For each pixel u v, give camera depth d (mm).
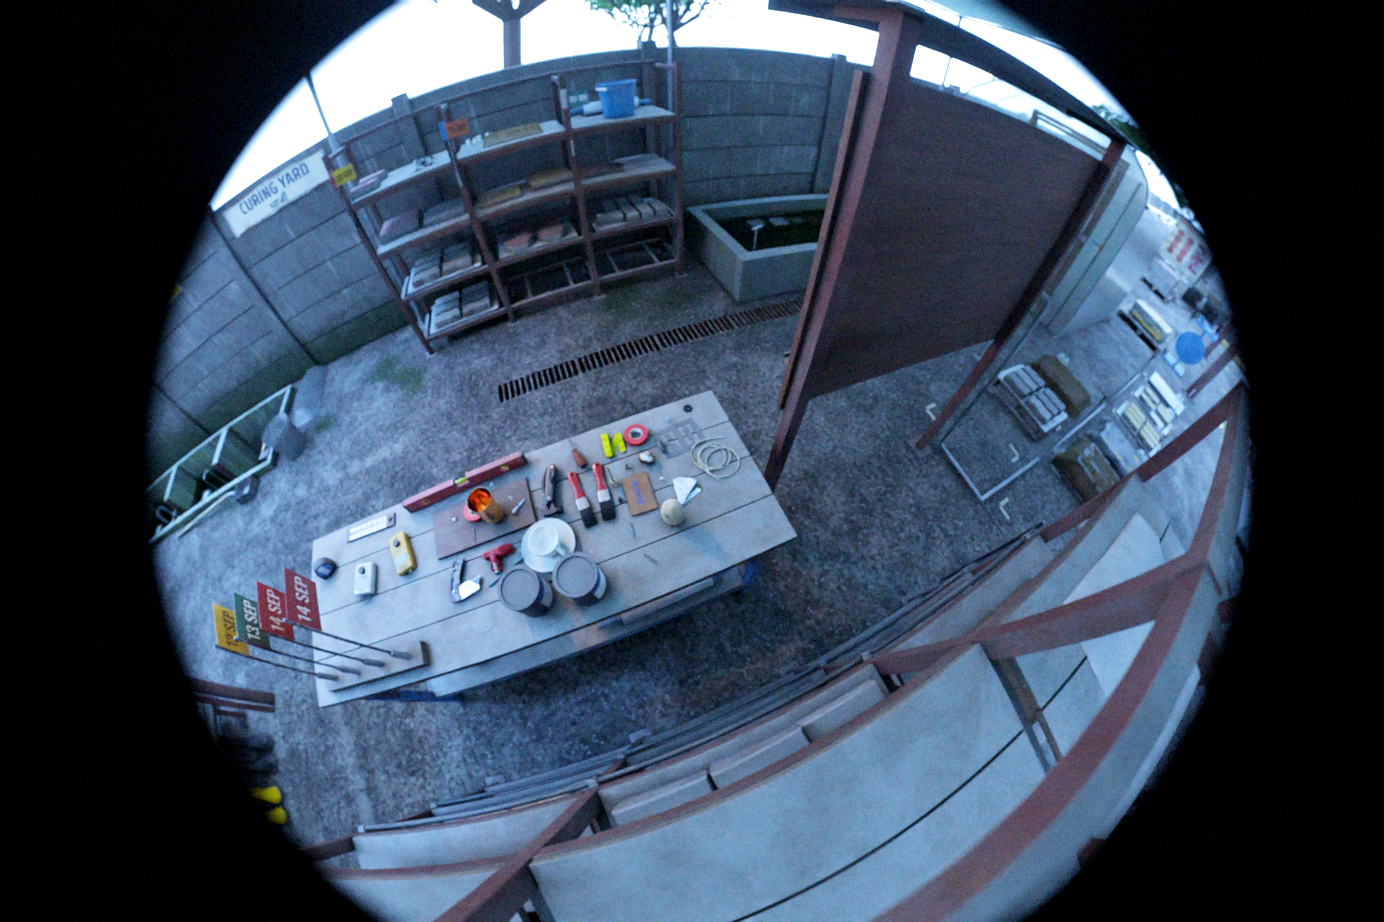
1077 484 2068
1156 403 2636
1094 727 140
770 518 1120
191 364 1733
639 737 1483
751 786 397
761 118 2670
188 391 1850
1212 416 405
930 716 419
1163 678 125
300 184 1508
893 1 262
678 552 1065
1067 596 491
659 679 1624
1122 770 104
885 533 1996
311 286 2128
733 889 314
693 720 1402
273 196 1427
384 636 892
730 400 2443
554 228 2465
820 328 897
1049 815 106
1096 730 136
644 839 348
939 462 2237
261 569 1715
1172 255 4947
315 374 2564
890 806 361
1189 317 4463
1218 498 203
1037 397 2349
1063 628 325
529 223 2759
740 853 340
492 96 1801
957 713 417
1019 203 797
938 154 604
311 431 2312
